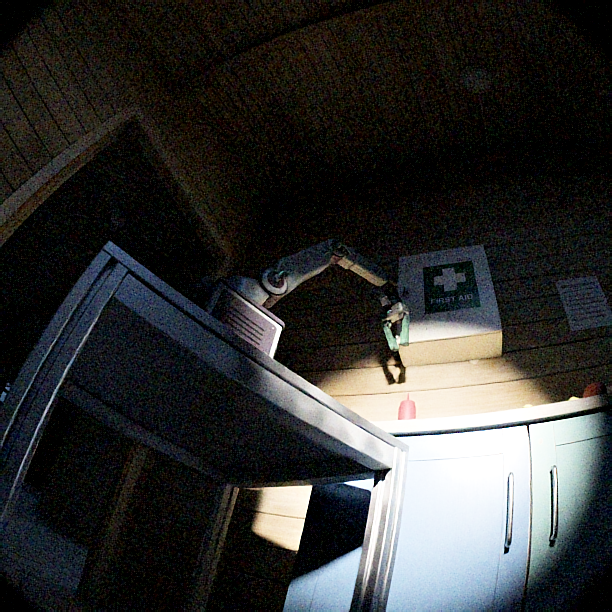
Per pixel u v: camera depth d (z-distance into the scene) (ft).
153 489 4.273
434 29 4.312
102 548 3.332
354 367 4.451
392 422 2.405
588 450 1.624
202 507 3.835
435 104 5.756
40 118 3.228
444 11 3.936
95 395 2.325
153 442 2.524
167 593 3.068
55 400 2.095
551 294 3.816
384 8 3.956
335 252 3.460
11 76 2.631
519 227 4.834
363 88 5.716
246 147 7.305
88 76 3.870
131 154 7.427
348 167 7.588
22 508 7.634
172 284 12.244
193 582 2.220
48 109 3.327
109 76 4.258
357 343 4.697
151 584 3.202
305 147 7.200
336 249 3.471
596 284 3.528
